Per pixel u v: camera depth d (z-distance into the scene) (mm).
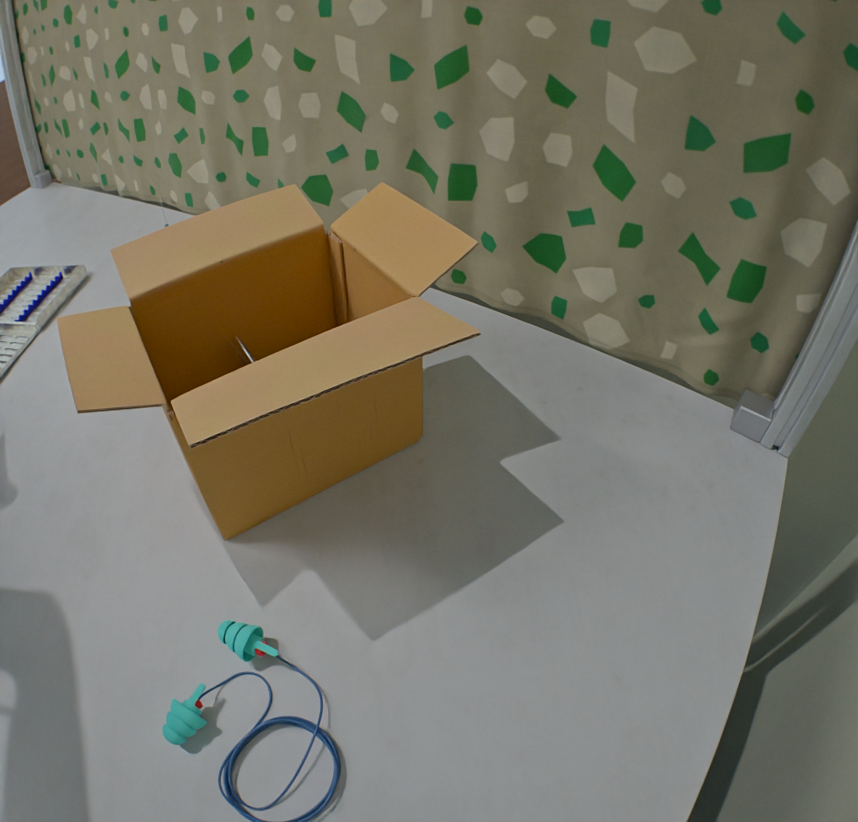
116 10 661
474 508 507
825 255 435
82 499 494
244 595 441
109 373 358
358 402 469
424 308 416
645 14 381
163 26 644
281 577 454
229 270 487
